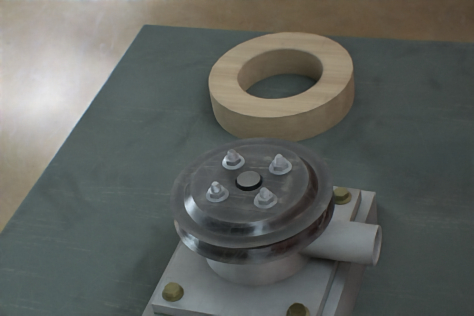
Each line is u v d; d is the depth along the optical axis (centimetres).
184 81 95.8
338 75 87.4
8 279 79.2
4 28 267.9
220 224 63.3
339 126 86.8
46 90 242.8
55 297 76.8
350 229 65.2
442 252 73.9
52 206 85.0
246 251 63.0
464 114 85.3
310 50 90.9
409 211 77.6
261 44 93.0
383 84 90.3
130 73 98.3
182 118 91.4
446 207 77.3
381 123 86.2
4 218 209.4
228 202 64.4
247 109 85.8
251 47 92.9
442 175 80.1
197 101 93.0
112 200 84.3
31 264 80.0
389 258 74.3
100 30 259.6
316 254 66.2
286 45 92.2
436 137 83.7
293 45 92.0
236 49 93.0
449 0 243.3
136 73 98.1
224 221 63.2
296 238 63.2
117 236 80.9
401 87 89.5
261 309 65.1
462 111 85.6
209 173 66.9
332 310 65.5
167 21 257.7
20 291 78.0
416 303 70.6
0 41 263.2
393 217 77.4
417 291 71.4
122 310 74.7
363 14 245.2
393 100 88.3
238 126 86.9
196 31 102.1
